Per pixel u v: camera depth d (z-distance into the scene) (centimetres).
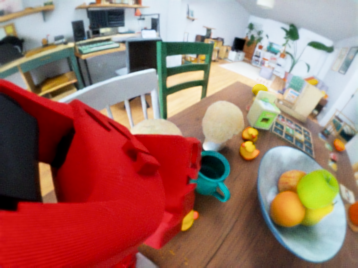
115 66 212.4
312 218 17.0
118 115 159.3
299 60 378.6
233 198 26.9
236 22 414.5
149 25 187.2
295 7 177.7
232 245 19.7
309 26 249.6
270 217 21.7
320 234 15.8
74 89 137.8
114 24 162.7
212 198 26.8
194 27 290.7
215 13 307.7
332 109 181.5
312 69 357.6
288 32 328.4
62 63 141.1
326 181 15.7
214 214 24.2
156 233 5.7
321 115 218.0
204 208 25.1
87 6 108.6
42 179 85.2
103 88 32.3
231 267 16.7
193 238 20.6
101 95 33.0
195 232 21.5
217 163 28.8
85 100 29.6
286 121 51.0
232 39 468.6
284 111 61.1
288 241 16.4
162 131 21.4
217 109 28.6
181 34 237.9
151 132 20.5
